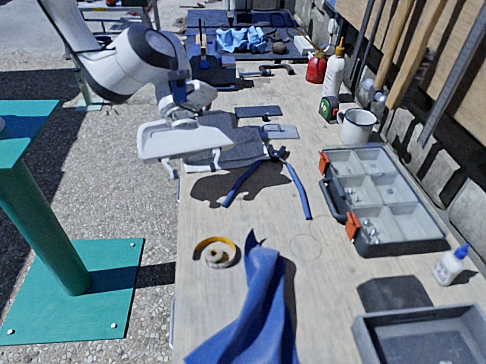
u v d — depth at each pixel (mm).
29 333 1326
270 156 842
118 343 1318
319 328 532
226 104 1057
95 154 2203
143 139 630
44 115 962
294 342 511
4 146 848
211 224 686
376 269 617
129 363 1265
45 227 1146
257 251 582
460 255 542
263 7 3859
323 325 536
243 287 582
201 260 621
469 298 579
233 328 526
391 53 735
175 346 505
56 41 3673
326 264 622
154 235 1720
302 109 1048
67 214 1810
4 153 827
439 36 634
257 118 999
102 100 2724
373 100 812
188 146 647
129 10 3063
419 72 649
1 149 838
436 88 651
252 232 636
